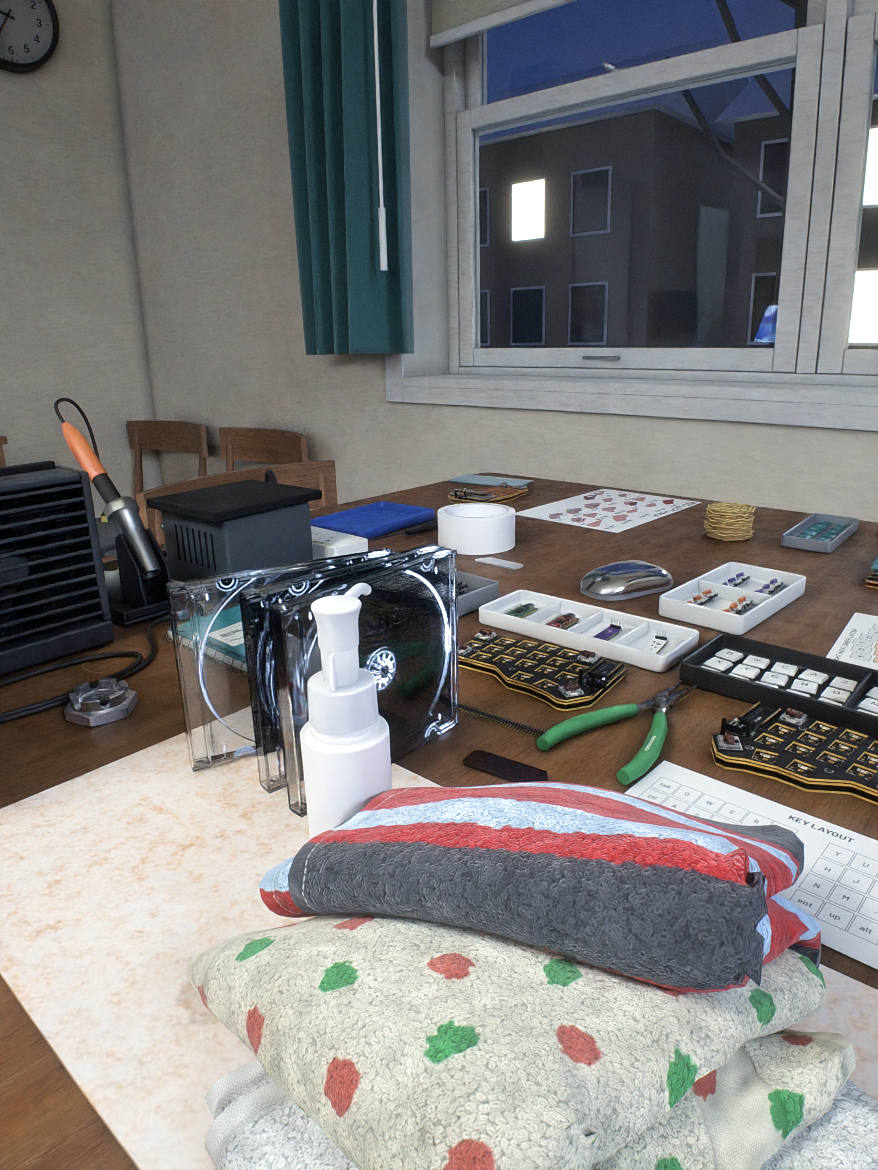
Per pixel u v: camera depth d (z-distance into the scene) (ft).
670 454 4.771
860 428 3.972
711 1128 0.657
